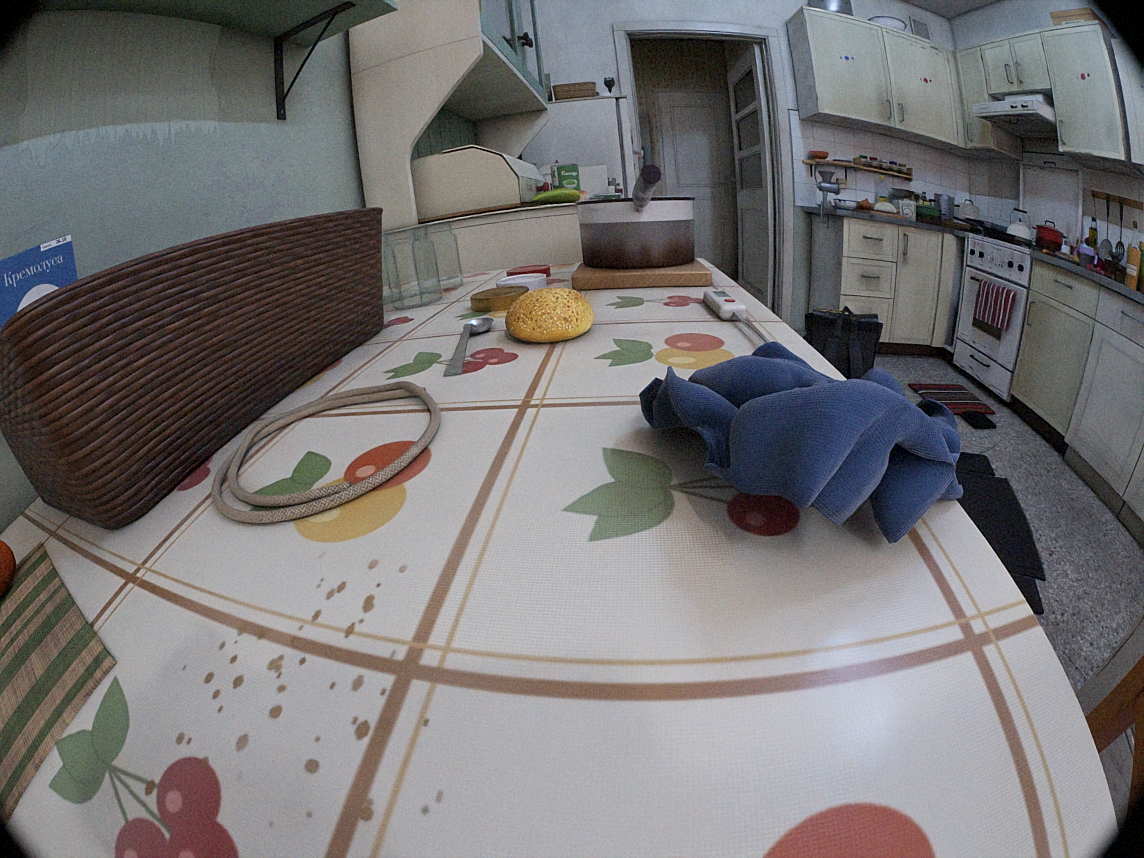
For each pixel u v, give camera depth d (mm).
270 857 50
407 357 351
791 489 103
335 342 364
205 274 202
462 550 146
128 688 81
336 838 59
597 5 1847
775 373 154
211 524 165
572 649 108
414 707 94
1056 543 786
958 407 1591
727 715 85
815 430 99
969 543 110
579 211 545
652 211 490
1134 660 200
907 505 108
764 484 113
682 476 171
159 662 94
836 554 123
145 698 80
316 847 56
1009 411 1527
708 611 113
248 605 123
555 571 134
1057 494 957
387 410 258
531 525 155
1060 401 1110
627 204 488
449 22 593
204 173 397
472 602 125
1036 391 1282
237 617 117
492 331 390
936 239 1820
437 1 566
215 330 220
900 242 1889
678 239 517
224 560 143
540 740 85
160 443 183
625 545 141
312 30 455
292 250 282
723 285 499
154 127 286
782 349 204
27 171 132
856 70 1557
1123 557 577
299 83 531
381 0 432
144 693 82
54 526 162
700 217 3949
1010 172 1434
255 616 119
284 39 443
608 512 157
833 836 51
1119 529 672
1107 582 558
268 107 479
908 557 114
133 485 163
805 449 100
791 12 1647
